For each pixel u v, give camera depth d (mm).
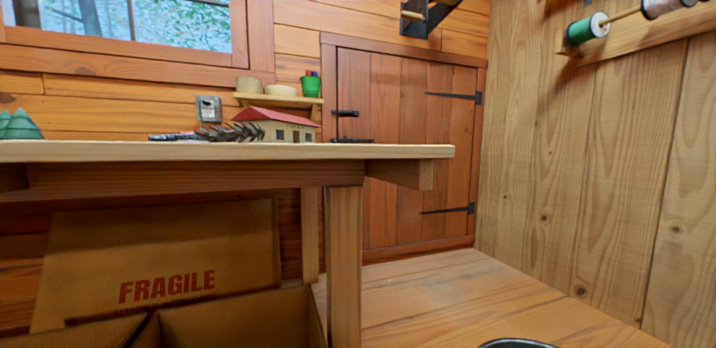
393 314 784
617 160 750
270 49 853
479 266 1111
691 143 616
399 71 1029
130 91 751
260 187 388
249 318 559
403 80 1041
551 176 931
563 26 875
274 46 872
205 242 805
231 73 821
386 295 887
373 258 1098
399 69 1028
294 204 966
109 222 740
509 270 1075
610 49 742
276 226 904
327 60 923
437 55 1081
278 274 863
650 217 688
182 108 802
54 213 706
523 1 1010
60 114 704
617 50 727
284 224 962
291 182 403
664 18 639
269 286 828
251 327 562
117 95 742
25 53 653
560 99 892
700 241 608
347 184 437
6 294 712
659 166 668
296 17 885
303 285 598
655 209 678
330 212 423
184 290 753
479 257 1205
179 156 178
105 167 319
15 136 479
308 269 949
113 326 474
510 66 1075
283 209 953
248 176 380
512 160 1082
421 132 1103
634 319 726
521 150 1041
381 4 986
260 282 823
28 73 672
